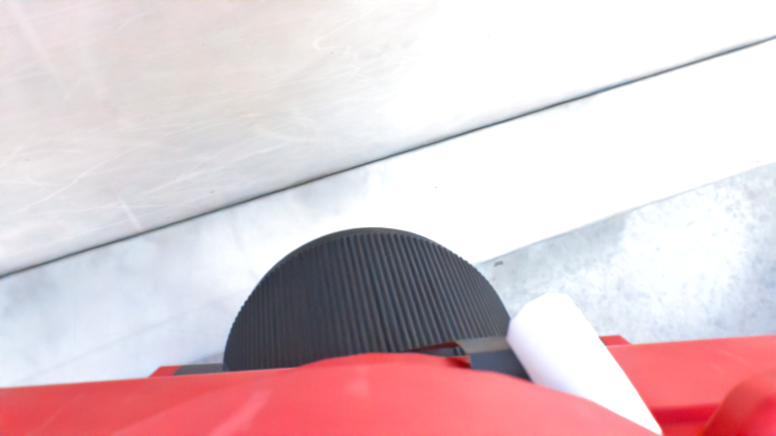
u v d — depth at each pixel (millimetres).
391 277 219
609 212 336
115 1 161
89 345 297
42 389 137
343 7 196
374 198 324
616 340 185
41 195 241
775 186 347
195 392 130
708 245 337
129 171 248
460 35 238
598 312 324
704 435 84
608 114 346
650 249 333
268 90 227
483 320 213
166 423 53
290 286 228
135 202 276
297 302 218
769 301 335
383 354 87
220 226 314
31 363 293
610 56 308
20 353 294
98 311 301
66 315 299
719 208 341
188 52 190
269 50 204
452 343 103
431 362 85
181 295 306
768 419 75
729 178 345
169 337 302
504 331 218
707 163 347
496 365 82
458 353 188
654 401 111
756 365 124
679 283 331
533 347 75
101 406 126
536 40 264
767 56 363
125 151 232
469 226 327
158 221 305
